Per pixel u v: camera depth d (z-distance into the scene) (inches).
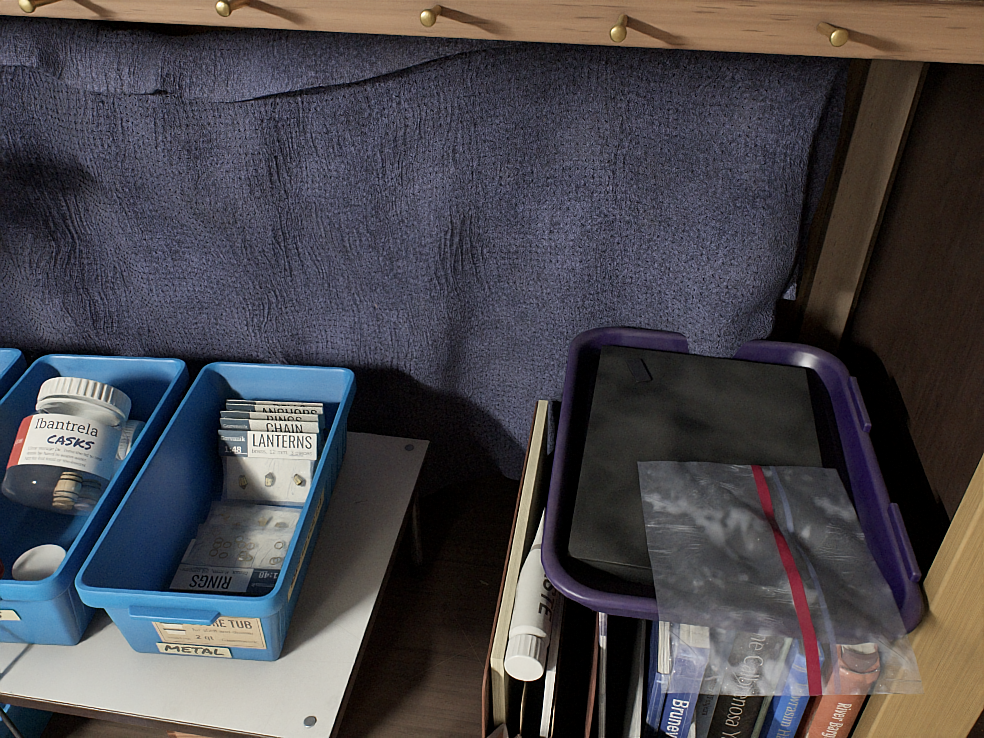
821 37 12.44
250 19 13.64
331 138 26.12
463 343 30.14
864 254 29.77
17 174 28.24
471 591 33.11
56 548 23.45
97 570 21.65
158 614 20.54
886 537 20.62
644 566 19.89
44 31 25.09
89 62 25.42
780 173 23.68
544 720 22.02
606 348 27.31
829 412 25.63
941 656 19.69
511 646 20.77
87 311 31.30
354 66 23.91
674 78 23.48
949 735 21.33
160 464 25.01
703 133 24.16
